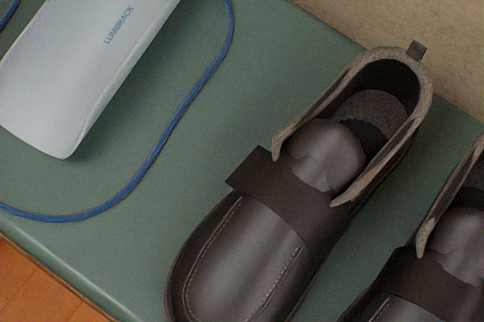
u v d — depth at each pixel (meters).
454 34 0.838
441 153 0.851
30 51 0.845
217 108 0.863
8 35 0.886
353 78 0.797
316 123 0.750
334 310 0.800
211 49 0.884
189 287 0.754
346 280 0.809
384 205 0.833
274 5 0.901
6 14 0.887
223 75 0.875
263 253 0.747
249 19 0.896
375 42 0.937
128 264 0.812
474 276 0.719
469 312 0.716
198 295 0.750
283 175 0.747
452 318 0.710
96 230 0.822
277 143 0.752
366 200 0.821
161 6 0.885
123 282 0.806
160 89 0.869
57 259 0.813
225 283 0.747
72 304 1.242
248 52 0.884
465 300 0.715
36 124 0.851
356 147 0.740
